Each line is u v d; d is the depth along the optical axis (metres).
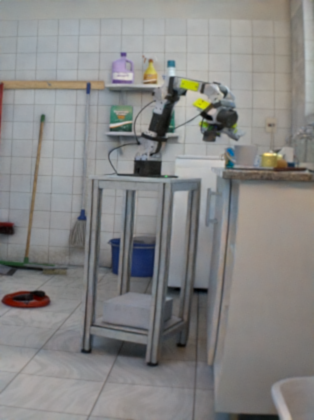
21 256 4.346
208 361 1.868
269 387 1.440
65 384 1.908
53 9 4.286
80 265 4.245
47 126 4.298
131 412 1.670
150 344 2.101
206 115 2.048
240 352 1.461
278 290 1.440
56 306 3.017
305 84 3.367
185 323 2.316
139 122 4.146
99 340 2.433
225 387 1.468
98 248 2.261
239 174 1.451
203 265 3.370
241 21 3.973
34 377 1.969
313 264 1.420
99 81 4.192
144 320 2.177
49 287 3.476
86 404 1.734
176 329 2.237
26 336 2.466
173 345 2.363
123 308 2.226
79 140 4.245
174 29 4.084
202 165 3.372
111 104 4.191
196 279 3.378
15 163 4.354
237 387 1.460
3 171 4.376
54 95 4.286
